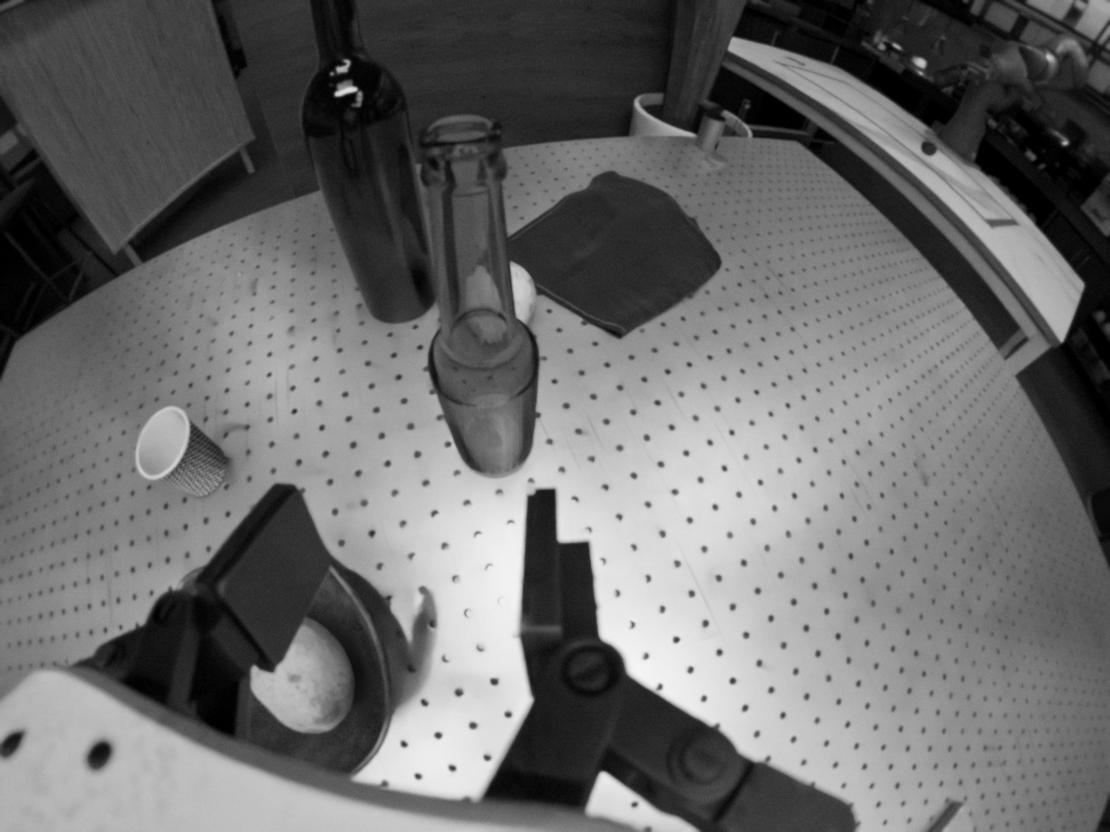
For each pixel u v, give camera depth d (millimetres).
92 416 278
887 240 550
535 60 819
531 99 914
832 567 274
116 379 305
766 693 224
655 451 319
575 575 76
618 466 311
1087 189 1388
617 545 280
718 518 294
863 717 207
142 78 866
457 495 290
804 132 2043
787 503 302
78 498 232
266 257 406
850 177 2284
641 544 281
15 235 769
